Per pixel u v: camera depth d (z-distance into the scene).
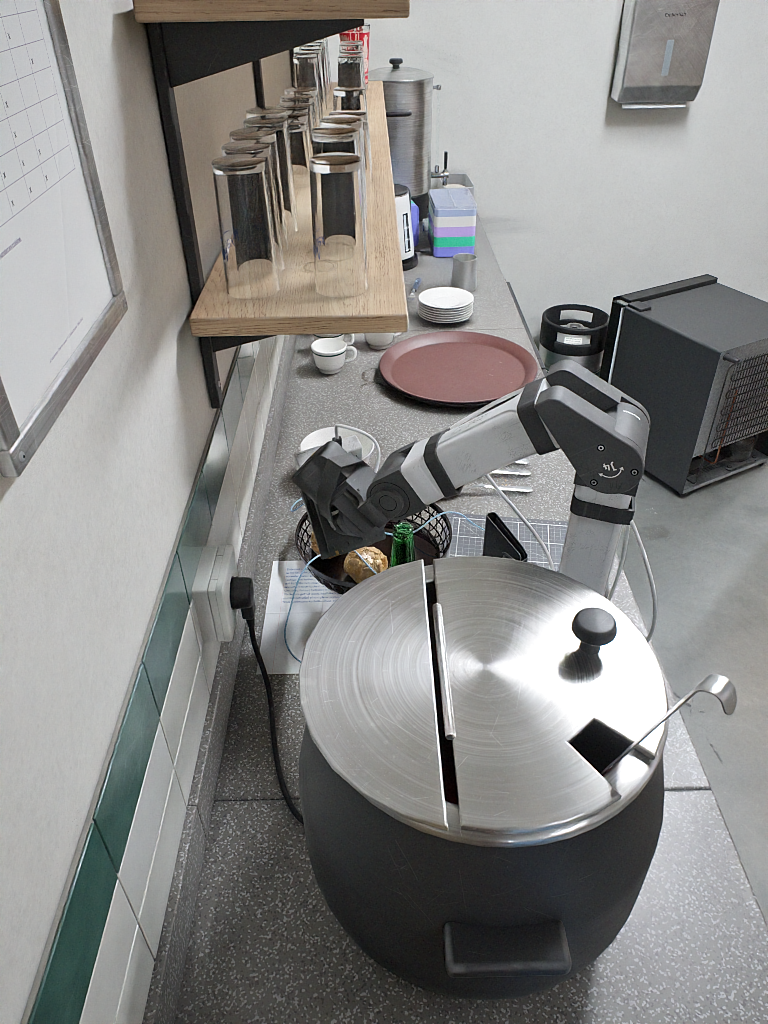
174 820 0.754
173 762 0.757
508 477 1.413
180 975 0.729
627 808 0.554
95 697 0.571
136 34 0.707
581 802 0.526
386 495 0.860
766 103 2.840
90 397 0.574
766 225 3.110
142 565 0.691
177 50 0.750
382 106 1.839
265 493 1.342
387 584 0.707
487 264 2.336
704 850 0.833
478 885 0.542
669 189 3.019
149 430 0.721
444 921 0.563
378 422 1.580
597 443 0.726
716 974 0.733
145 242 0.721
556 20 2.670
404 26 2.673
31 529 0.472
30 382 0.454
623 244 3.146
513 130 2.880
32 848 0.464
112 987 0.575
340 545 1.022
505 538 1.132
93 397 0.580
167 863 0.727
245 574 1.126
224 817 0.872
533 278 3.226
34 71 0.469
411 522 1.301
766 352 2.653
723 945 0.754
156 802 0.697
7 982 0.430
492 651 0.639
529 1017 0.706
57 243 0.497
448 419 1.586
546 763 0.551
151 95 0.751
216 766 0.904
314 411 1.621
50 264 0.486
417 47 2.712
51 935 0.482
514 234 3.114
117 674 0.619
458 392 1.658
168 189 0.806
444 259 2.378
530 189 3.009
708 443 2.778
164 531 0.764
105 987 0.561
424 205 2.645
